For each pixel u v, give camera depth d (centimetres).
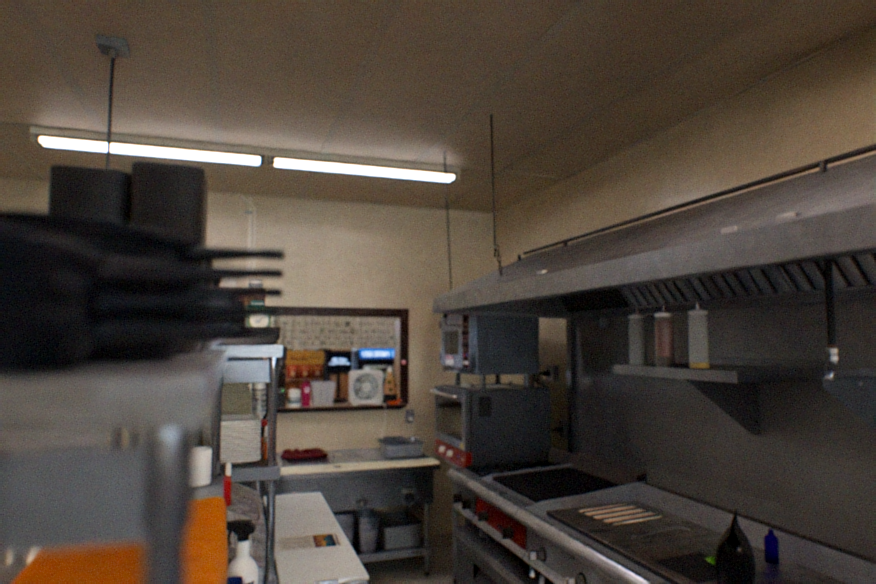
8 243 44.8
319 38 226.4
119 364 65.6
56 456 41.7
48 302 48.2
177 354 117.9
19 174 409.6
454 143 348.0
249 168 397.3
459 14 209.7
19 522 40.7
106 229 69.0
